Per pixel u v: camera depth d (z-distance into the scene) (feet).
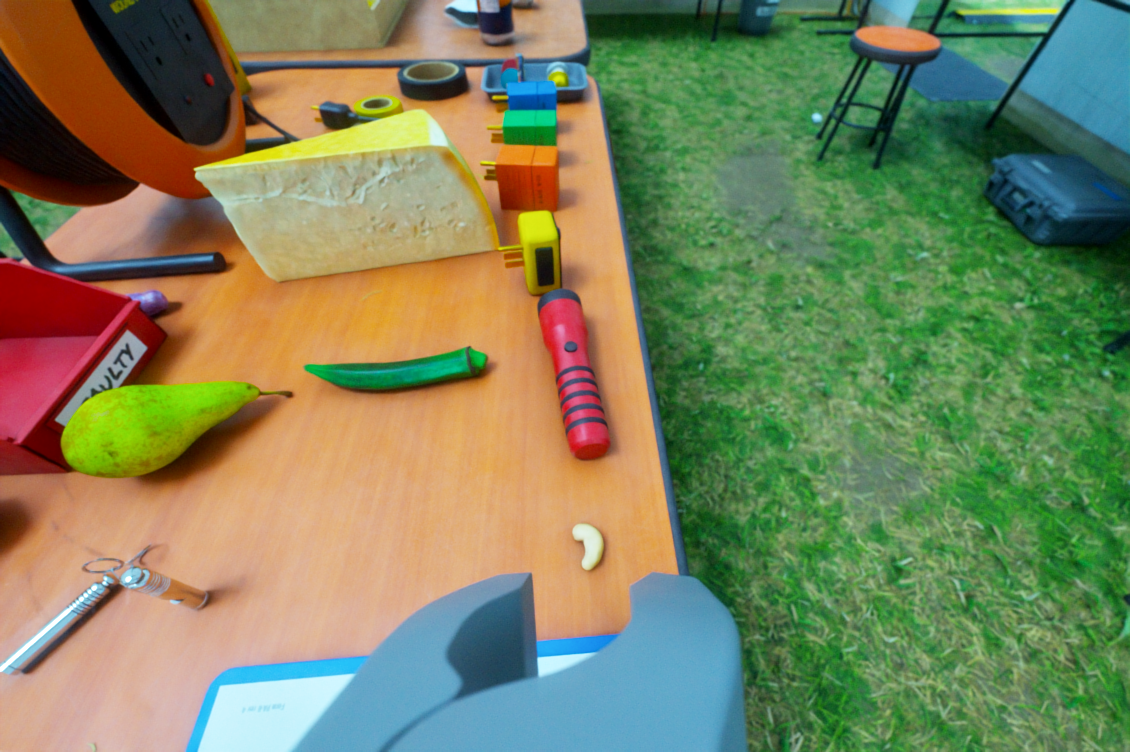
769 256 5.452
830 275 5.233
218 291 1.392
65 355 1.212
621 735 0.236
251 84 2.428
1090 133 6.711
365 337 1.273
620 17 11.597
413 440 1.067
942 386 4.231
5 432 1.062
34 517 0.949
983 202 6.211
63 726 0.734
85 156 1.227
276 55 2.711
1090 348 4.449
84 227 1.602
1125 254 5.411
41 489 0.988
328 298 1.374
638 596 0.406
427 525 0.941
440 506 0.966
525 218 1.271
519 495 0.982
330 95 2.338
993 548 3.306
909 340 4.596
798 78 9.043
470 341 1.265
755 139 7.350
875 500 3.533
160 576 0.754
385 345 1.254
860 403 4.108
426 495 0.982
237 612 0.838
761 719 2.682
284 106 2.251
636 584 0.450
